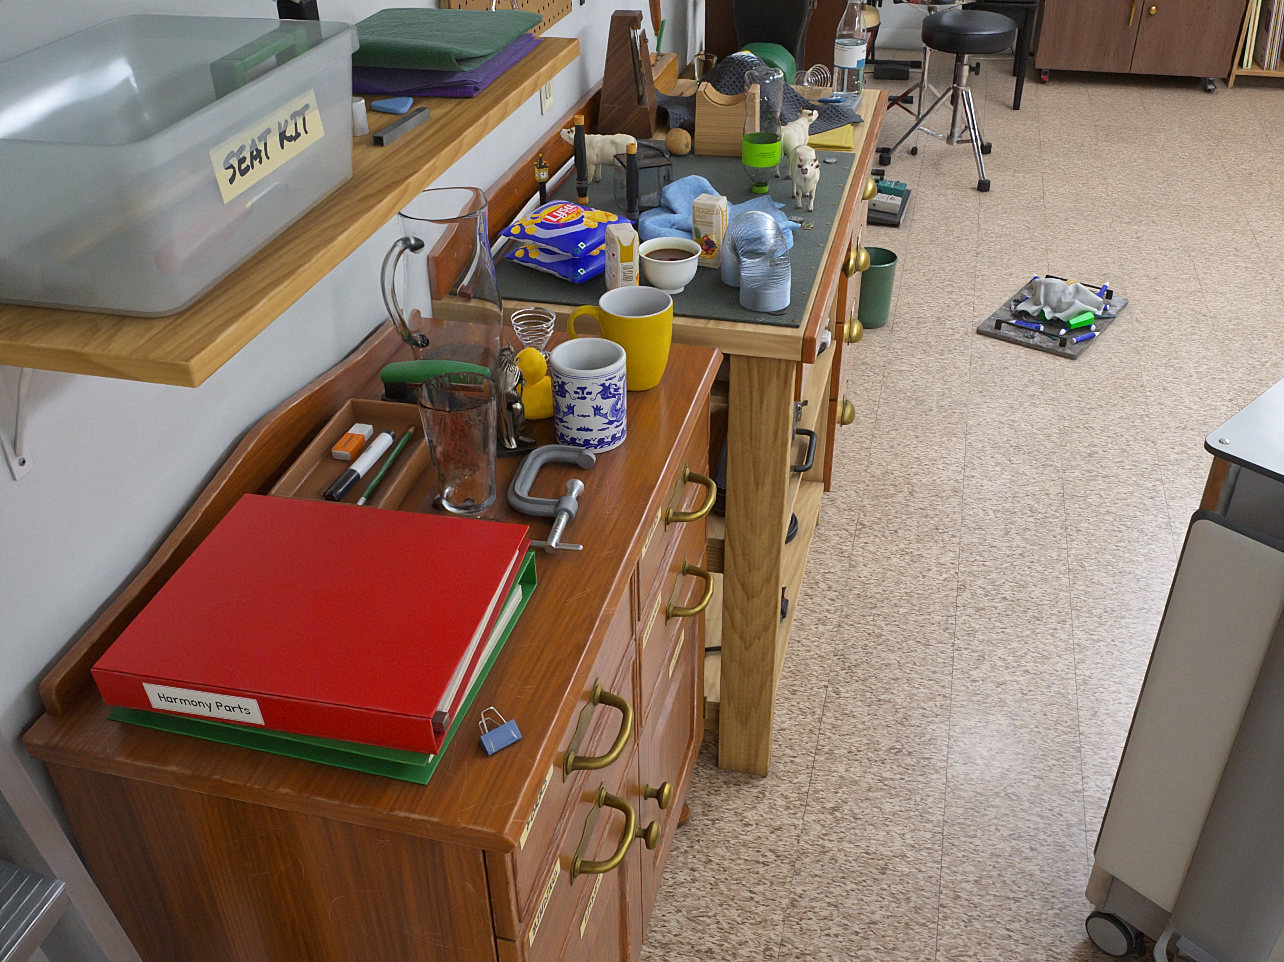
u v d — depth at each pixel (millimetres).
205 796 993
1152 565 2579
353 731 944
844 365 2597
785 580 2361
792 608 2289
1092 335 3425
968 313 3618
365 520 1139
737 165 2166
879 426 3076
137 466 1125
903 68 5733
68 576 1050
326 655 979
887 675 2305
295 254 866
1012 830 1990
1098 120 5183
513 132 1982
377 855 978
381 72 1259
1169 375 3279
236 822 1002
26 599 1003
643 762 1456
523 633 1095
